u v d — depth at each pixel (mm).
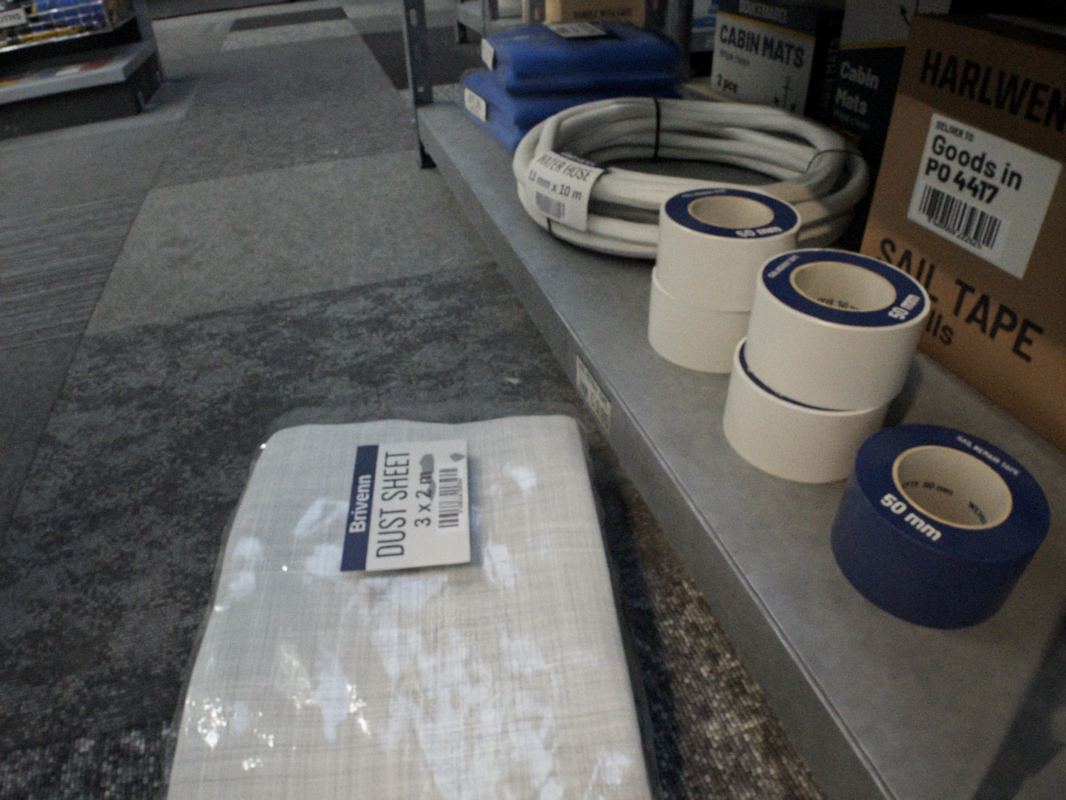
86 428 592
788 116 736
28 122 1479
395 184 1074
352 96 1582
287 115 1463
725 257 417
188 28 2888
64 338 722
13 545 478
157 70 1825
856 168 638
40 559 468
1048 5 721
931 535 283
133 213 1022
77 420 602
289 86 1711
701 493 378
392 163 1159
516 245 643
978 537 281
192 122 1464
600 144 775
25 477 539
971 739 257
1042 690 271
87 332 731
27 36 1462
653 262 609
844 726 267
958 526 287
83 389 641
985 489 318
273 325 730
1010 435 409
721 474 390
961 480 330
